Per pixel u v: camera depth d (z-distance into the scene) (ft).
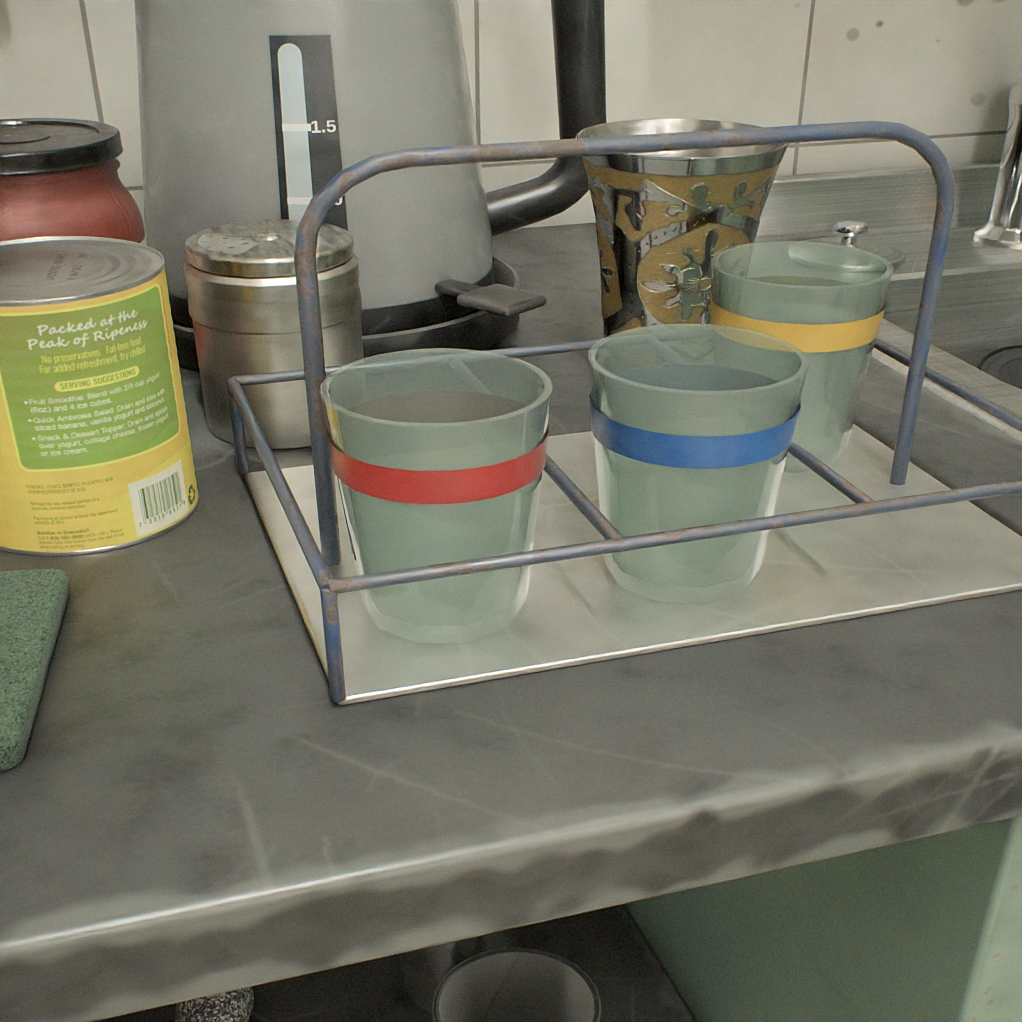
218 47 1.795
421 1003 2.447
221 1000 2.348
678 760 1.158
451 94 1.930
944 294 2.728
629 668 1.286
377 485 1.197
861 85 2.797
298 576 1.427
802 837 1.163
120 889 1.015
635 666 1.289
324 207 1.242
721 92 2.712
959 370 2.199
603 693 1.249
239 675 1.274
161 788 1.122
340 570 1.438
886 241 2.901
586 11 2.043
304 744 1.177
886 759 1.161
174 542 1.513
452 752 1.168
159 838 1.066
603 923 2.664
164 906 0.999
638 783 1.130
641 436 1.262
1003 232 2.857
